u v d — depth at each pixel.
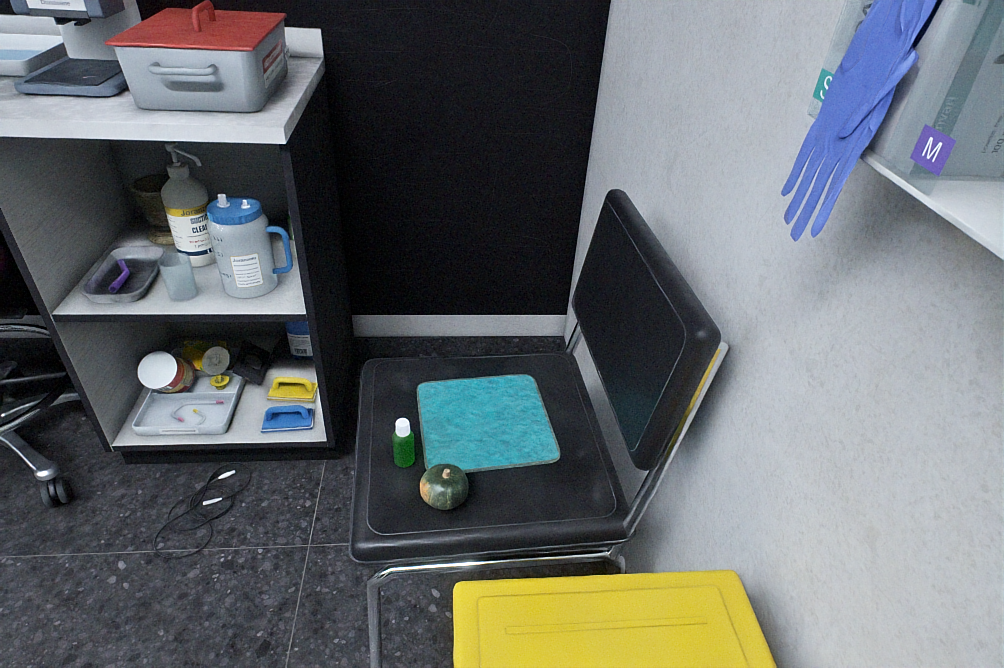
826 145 0.473
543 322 1.956
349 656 1.257
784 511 0.713
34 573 1.359
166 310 1.305
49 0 1.093
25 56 1.289
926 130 0.392
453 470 0.951
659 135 1.114
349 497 1.568
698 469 0.952
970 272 0.460
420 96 1.517
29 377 1.505
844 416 0.605
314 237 1.324
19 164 1.181
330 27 1.411
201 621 1.296
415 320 1.911
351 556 0.907
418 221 1.715
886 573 0.549
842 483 0.609
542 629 0.666
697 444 0.955
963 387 0.467
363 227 1.712
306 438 1.555
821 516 0.643
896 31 0.412
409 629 1.308
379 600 0.974
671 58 1.054
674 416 0.821
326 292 1.459
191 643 1.259
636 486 1.256
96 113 1.066
